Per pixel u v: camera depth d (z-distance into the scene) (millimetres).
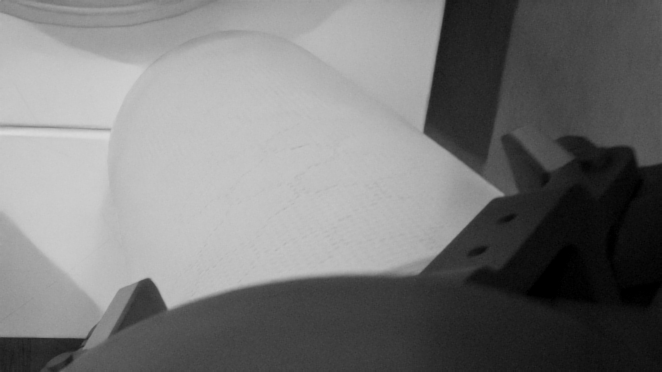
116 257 406
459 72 571
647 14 379
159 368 57
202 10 363
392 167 204
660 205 122
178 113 300
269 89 275
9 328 416
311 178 207
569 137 162
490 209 117
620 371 54
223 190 229
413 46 377
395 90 385
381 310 57
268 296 62
